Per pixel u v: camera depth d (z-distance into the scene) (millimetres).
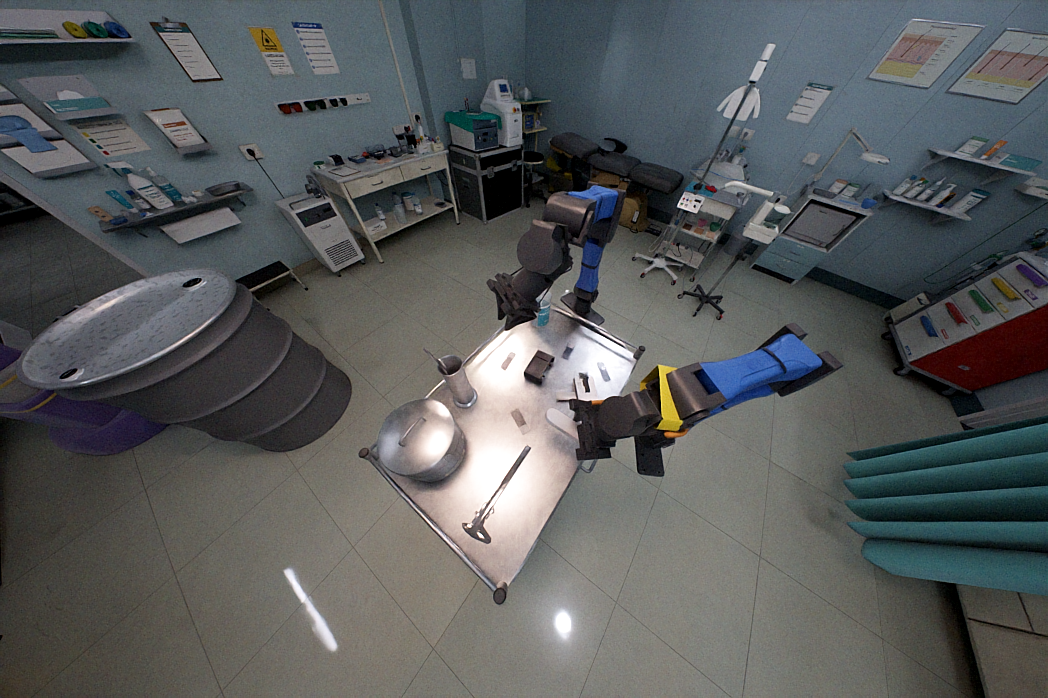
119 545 1018
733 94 1524
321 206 1859
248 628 907
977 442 771
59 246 2410
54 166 1068
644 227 3146
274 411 1103
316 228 1897
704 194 2006
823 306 2461
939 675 911
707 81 2261
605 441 420
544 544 1159
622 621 1002
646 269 2462
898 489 927
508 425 651
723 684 895
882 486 972
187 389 812
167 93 1253
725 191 2106
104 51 1056
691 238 2684
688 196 2006
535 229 318
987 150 1621
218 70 1350
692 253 2495
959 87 1537
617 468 1393
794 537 1211
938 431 1630
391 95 2120
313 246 1980
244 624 913
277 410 1113
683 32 2137
